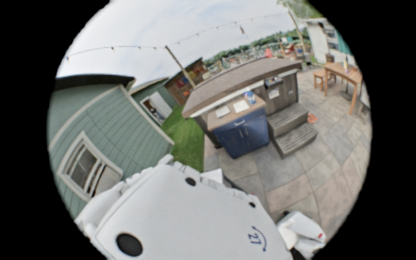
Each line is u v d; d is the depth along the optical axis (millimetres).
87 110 643
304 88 1422
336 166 308
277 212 566
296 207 460
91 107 737
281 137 1011
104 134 989
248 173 1137
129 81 1705
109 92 1188
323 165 492
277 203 644
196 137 2448
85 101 577
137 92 4408
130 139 1555
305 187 537
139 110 2012
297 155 856
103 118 1016
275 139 1053
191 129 2871
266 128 992
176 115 5225
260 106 796
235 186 557
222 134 1043
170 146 2672
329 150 501
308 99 1191
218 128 988
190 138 2577
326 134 632
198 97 1390
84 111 572
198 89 1863
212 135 1526
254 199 55
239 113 874
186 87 5434
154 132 2311
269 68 904
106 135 1029
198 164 1742
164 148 2433
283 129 972
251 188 965
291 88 950
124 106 1591
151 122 2307
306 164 695
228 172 1315
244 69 1356
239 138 1096
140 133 1866
